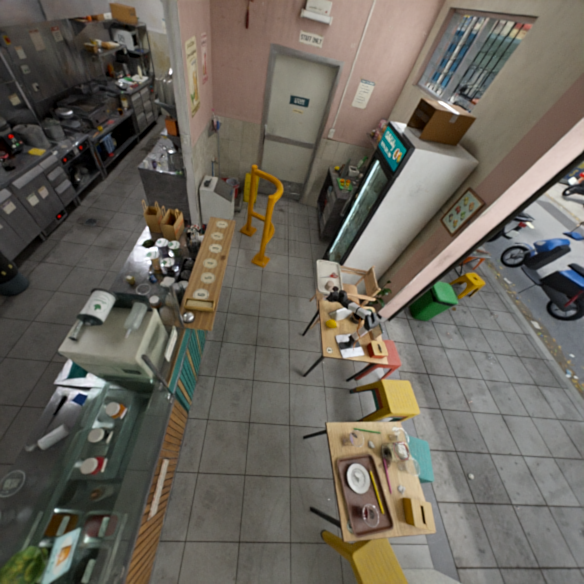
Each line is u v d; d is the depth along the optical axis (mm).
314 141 3833
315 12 2620
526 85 1624
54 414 1303
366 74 3065
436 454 2315
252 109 3422
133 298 1148
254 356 2595
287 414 2299
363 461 1545
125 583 1039
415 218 2289
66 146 3196
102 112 3917
